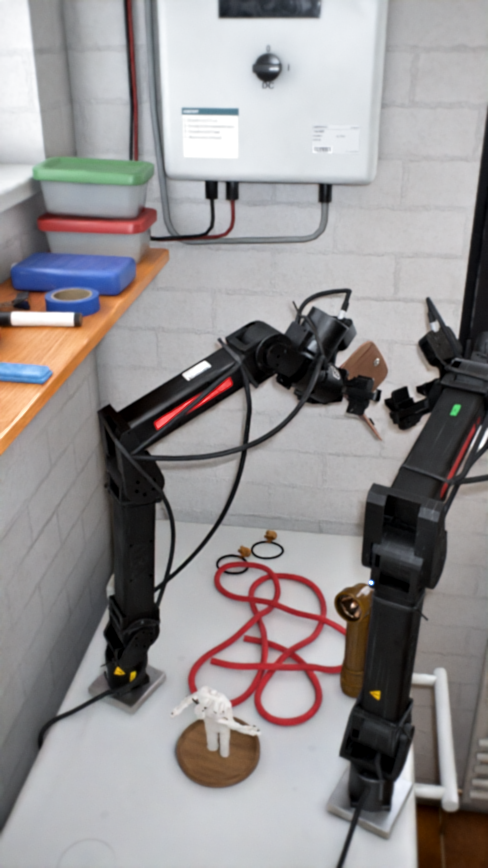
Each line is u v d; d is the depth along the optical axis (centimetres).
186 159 129.9
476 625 179.8
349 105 122.6
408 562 92.6
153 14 133.3
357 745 108.5
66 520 153.2
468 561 172.4
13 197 116.7
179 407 109.4
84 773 114.8
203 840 105.6
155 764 116.2
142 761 116.6
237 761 115.6
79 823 107.8
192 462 171.7
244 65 122.3
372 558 96.0
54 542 147.8
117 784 113.2
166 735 120.8
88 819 108.3
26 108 128.6
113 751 118.2
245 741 118.7
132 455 105.7
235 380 111.7
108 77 138.9
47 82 130.7
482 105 132.0
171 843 105.2
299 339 115.1
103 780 113.8
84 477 161.7
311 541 164.5
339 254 146.7
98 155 145.2
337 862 102.8
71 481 154.4
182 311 156.4
